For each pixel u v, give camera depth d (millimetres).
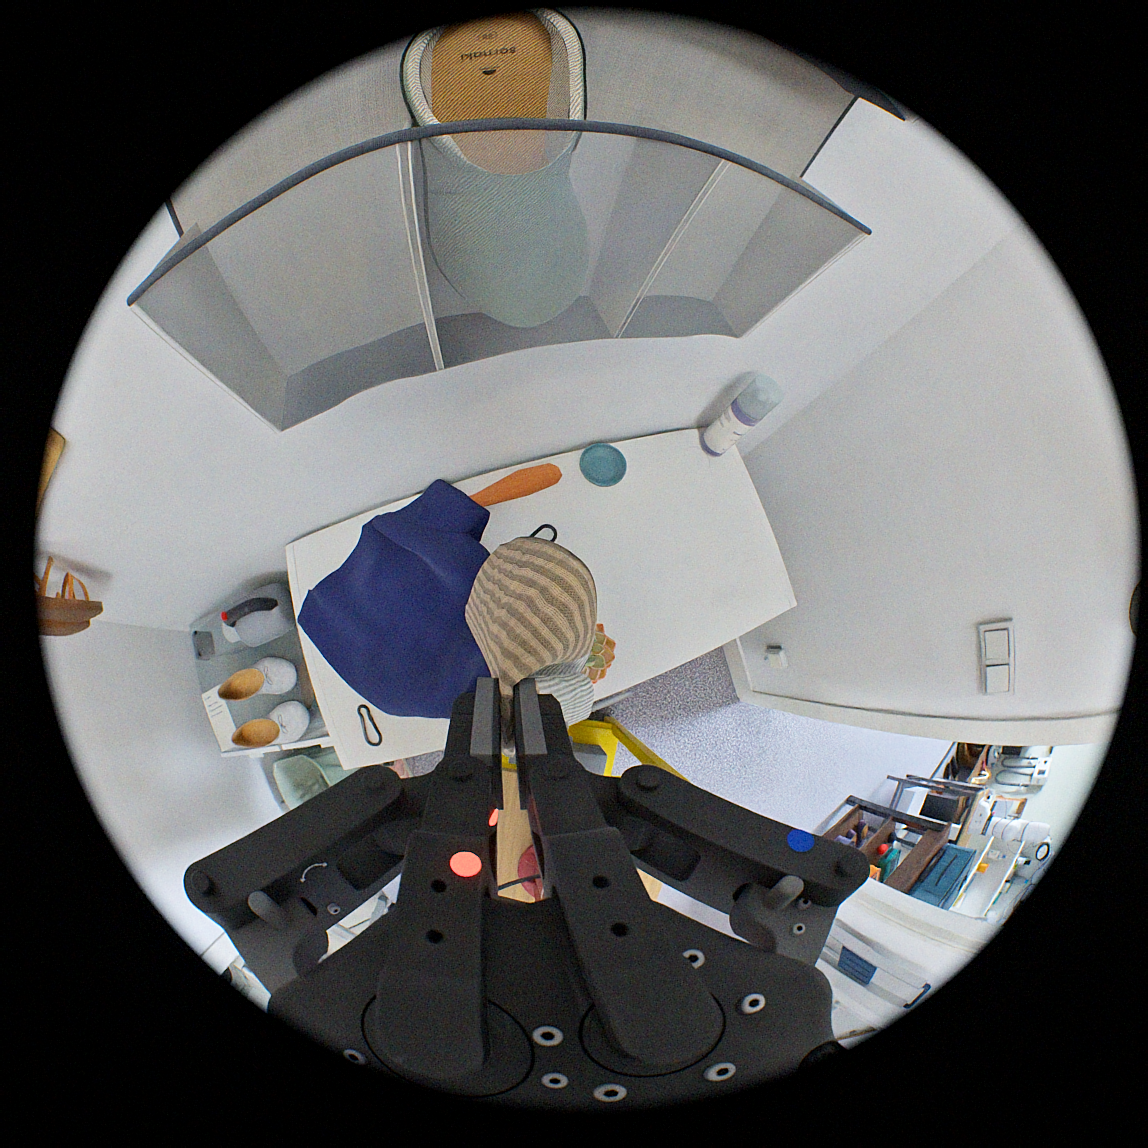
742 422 473
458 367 288
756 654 1116
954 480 357
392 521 446
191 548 283
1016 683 242
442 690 393
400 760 967
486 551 464
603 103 66
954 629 403
